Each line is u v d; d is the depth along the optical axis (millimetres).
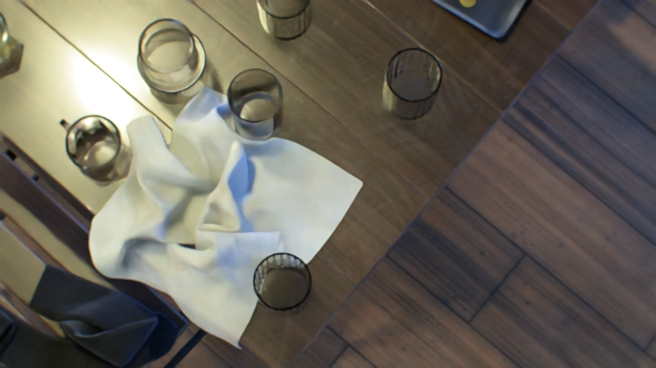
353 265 1541
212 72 1589
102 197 1557
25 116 1577
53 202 1856
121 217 1534
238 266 1518
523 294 2286
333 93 1584
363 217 1552
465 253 2301
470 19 1599
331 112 1579
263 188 1558
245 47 1596
